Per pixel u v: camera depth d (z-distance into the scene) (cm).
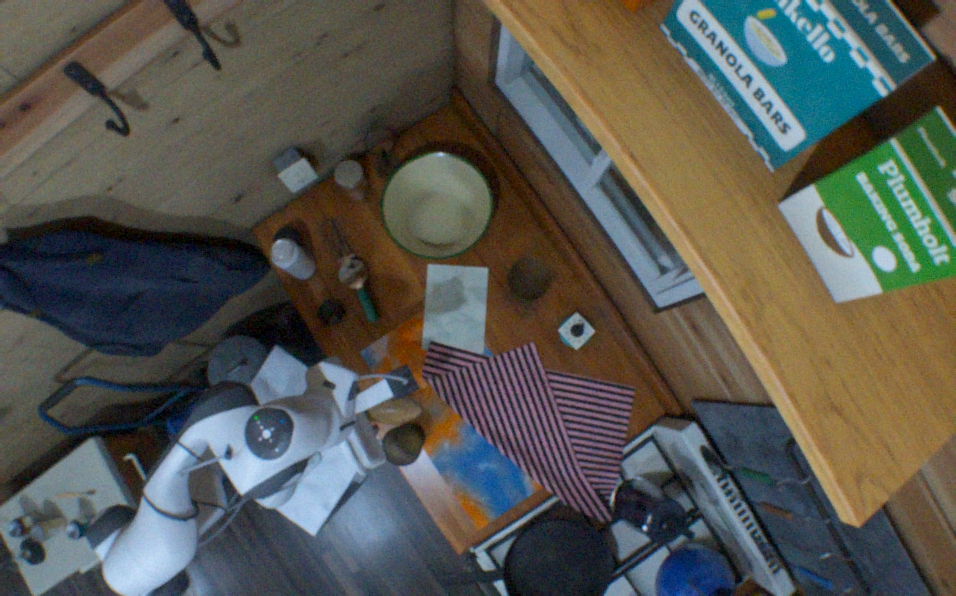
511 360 129.6
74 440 181.3
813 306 34.7
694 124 36.3
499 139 127.3
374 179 135.1
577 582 119.2
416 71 114.6
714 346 88.2
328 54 91.2
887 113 34.6
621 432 127.7
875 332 34.5
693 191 35.6
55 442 169.2
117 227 94.8
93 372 143.1
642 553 124.7
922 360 34.3
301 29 80.8
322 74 95.7
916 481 53.7
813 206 32.1
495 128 124.8
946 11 26.7
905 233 25.8
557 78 37.3
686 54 36.4
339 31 87.1
